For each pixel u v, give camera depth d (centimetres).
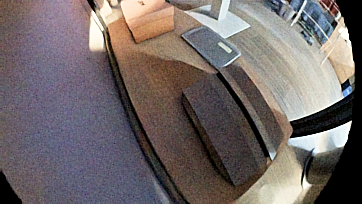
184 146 25.7
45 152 5.2
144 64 39.1
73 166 7.9
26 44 5.8
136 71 38.0
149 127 28.9
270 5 99.3
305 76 41.6
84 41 30.2
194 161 23.5
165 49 41.3
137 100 33.0
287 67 48.0
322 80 33.6
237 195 16.0
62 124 10.3
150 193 18.5
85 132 14.5
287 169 21.4
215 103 19.7
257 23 71.4
